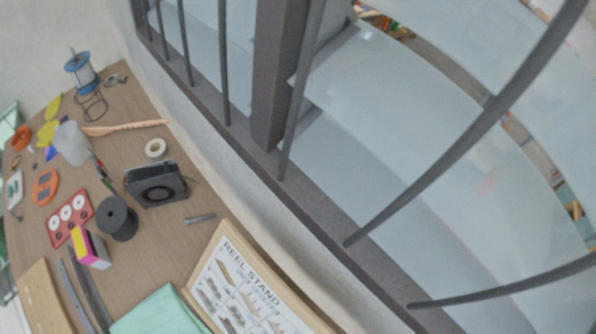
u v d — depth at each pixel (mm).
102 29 937
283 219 390
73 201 458
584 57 1944
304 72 178
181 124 607
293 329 293
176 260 458
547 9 2159
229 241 325
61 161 506
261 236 597
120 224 409
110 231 396
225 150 420
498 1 104
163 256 455
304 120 316
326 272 387
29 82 719
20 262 323
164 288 407
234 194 556
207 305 394
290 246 452
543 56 55
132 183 405
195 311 410
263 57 227
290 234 409
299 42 216
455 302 180
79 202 462
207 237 498
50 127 548
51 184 452
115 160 548
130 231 458
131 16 485
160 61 458
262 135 324
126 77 699
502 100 82
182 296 421
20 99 714
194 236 493
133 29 534
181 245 477
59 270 359
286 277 482
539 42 55
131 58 816
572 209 1618
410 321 262
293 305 285
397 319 288
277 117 294
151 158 563
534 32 94
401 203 175
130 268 423
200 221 514
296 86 191
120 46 984
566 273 76
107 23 937
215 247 345
